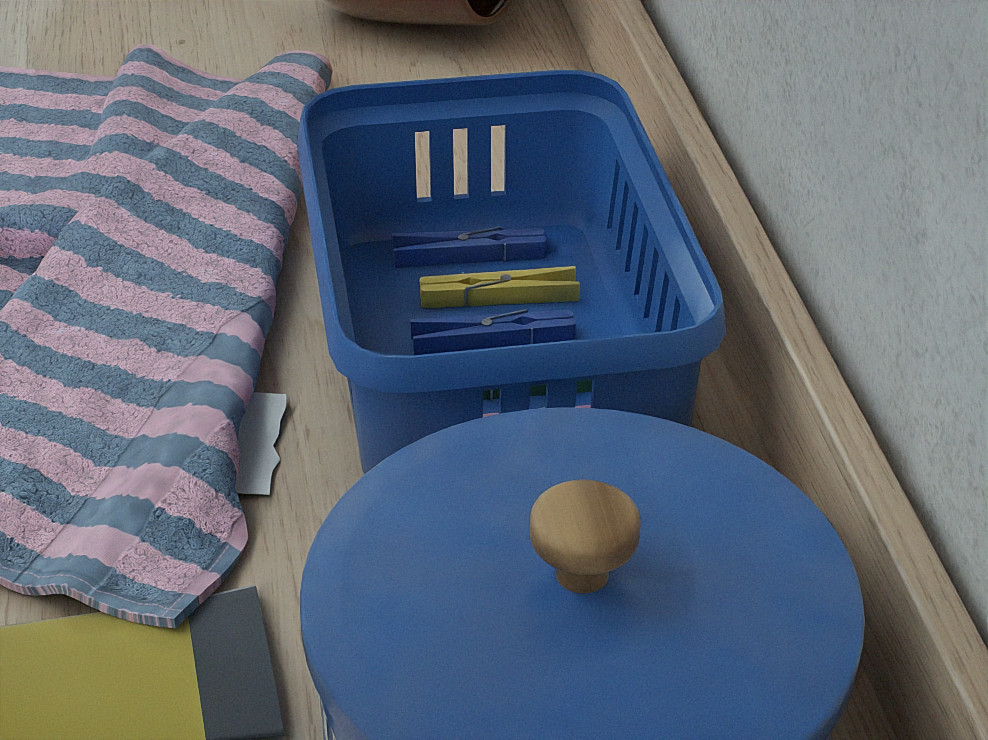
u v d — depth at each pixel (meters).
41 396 0.706
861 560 0.597
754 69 0.762
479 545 0.544
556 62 0.967
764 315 0.683
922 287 0.596
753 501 0.565
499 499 0.562
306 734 0.581
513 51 0.977
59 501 0.663
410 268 0.796
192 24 1.002
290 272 0.800
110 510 0.647
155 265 0.767
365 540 0.549
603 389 0.649
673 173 0.804
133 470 0.666
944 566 0.600
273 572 0.643
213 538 0.645
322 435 0.706
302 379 0.736
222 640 0.604
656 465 0.578
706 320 0.637
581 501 0.521
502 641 0.512
